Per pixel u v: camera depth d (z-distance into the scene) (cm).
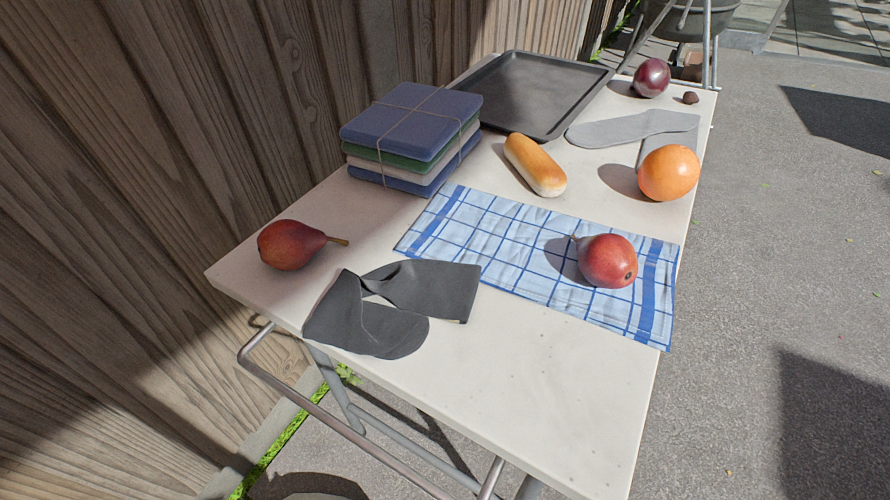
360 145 61.2
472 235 55.5
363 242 55.6
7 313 44.6
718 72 262.7
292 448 104.4
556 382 40.3
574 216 58.1
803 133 206.1
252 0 56.9
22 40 38.2
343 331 44.3
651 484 96.0
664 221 56.7
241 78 58.7
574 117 74.5
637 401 38.6
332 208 61.1
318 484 98.2
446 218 58.2
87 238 49.0
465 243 54.4
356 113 84.4
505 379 40.7
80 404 56.0
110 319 55.4
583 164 67.4
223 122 59.4
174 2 48.5
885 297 132.3
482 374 41.1
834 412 106.6
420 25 92.6
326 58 71.0
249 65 59.4
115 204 50.8
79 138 44.7
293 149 73.0
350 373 118.3
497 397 39.3
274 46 61.3
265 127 65.5
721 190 175.0
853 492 93.6
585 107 78.0
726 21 193.9
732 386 112.5
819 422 104.9
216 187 61.6
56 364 50.7
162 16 47.8
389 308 45.9
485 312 46.6
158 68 49.0
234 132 61.7
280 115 67.8
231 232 67.9
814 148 196.0
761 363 117.1
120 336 57.4
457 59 113.2
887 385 111.4
